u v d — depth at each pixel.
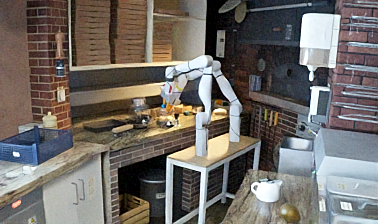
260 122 3.554
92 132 2.716
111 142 2.466
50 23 2.344
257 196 1.675
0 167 1.917
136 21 3.039
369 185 1.274
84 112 3.285
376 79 1.741
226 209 3.503
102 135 2.639
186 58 3.980
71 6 2.592
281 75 3.175
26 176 1.806
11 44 2.273
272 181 1.654
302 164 2.080
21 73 2.407
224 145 2.987
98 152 2.322
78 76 3.144
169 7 3.791
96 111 3.388
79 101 2.876
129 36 3.026
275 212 1.549
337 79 1.812
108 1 2.769
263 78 3.497
